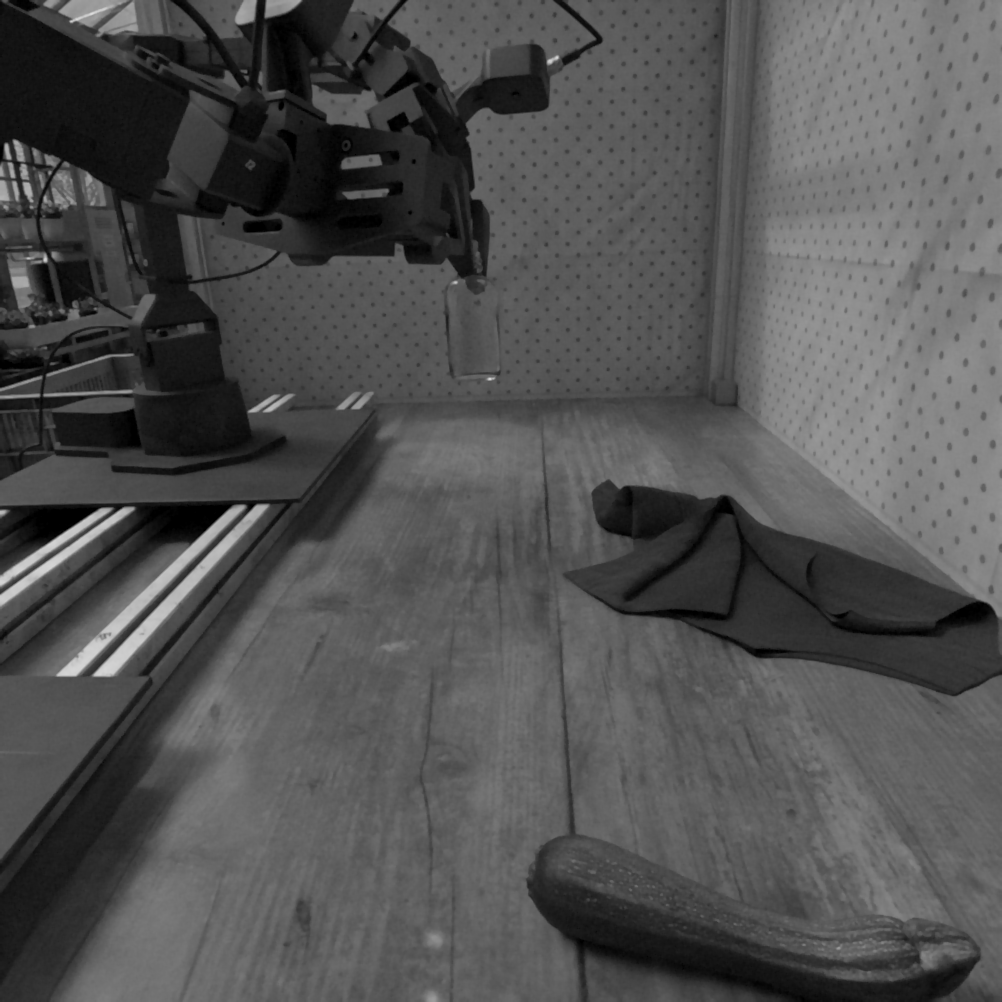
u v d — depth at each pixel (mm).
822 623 516
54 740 354
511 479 858
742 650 494
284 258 1187
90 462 828
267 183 330
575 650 502
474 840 345
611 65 1070
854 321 747
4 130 247
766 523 705
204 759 405
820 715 424
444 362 1247
